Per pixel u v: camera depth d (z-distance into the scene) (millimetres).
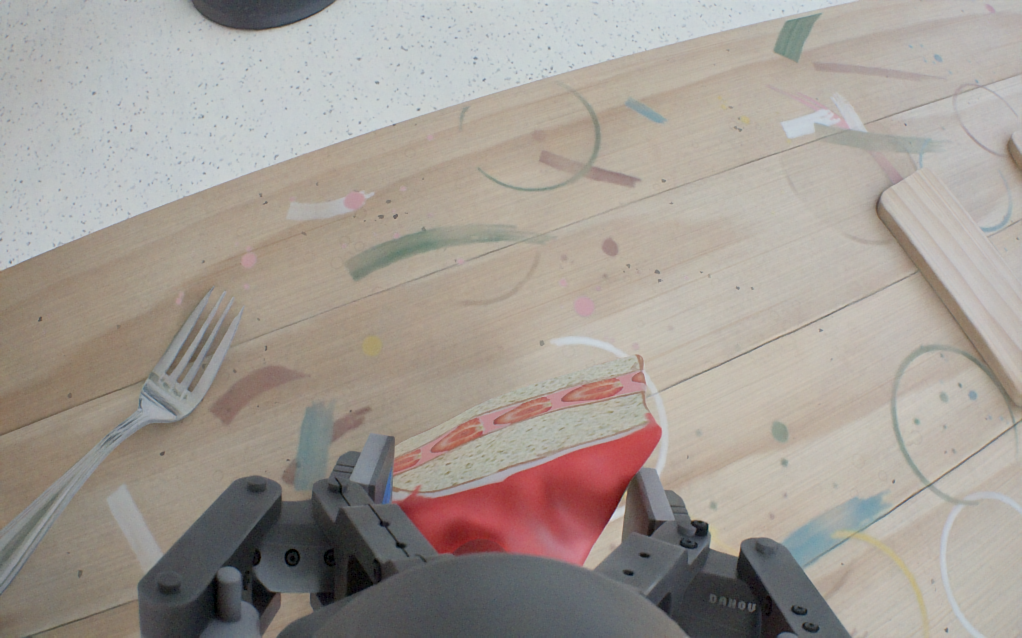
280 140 1558
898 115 512
